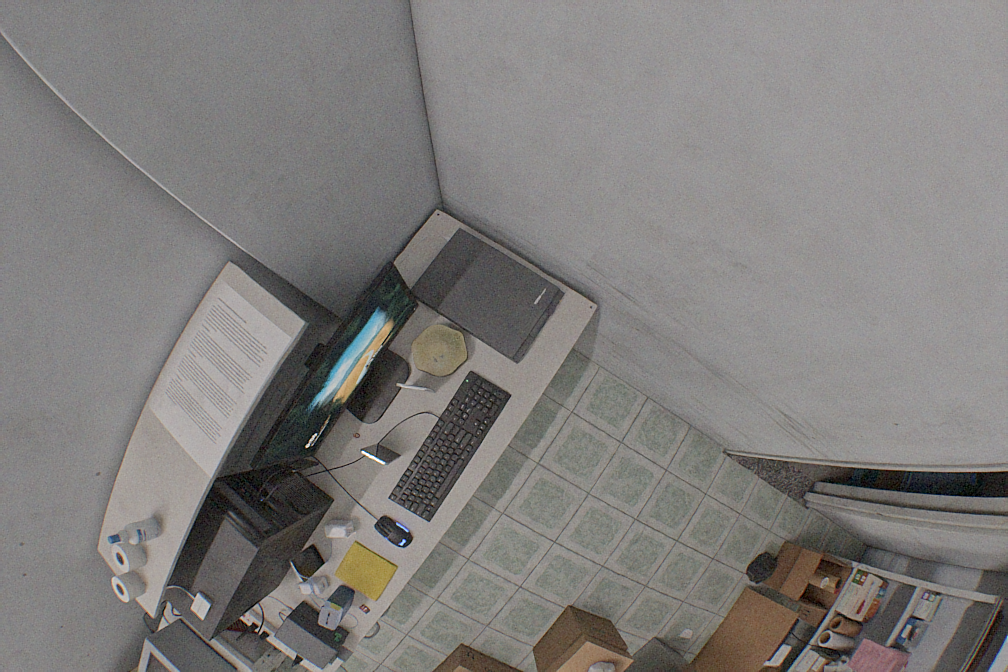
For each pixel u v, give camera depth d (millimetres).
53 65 99
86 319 324
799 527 1685
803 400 868
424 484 984
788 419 1026
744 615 1465
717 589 1605
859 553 1627
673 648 1517
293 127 485
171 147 313
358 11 413
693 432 1798
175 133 306
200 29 236
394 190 894
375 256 1025
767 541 1668
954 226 229
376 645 1480
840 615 1216
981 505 514
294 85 427
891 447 686
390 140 740
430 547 960
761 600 1449
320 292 871
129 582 387
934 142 188
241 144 416
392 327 922
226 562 553
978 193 167
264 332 550
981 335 265
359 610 899
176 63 242
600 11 359
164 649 520
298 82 429
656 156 547
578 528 1678
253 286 566
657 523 1691
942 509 742
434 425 1017
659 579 1622
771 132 369
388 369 1045
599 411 1804
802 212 437
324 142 571
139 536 396
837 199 371
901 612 938
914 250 314
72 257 265
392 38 518
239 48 303
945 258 270
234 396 526
